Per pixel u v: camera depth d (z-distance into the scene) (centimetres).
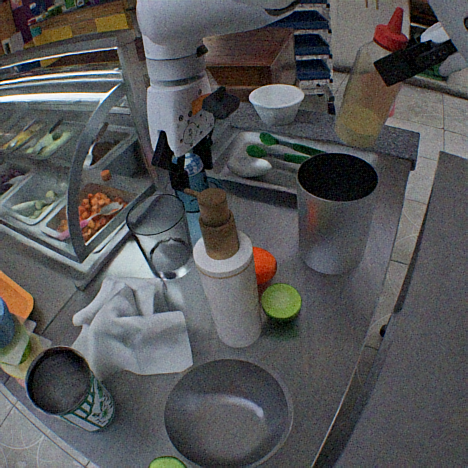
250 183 61.8
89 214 70.2
